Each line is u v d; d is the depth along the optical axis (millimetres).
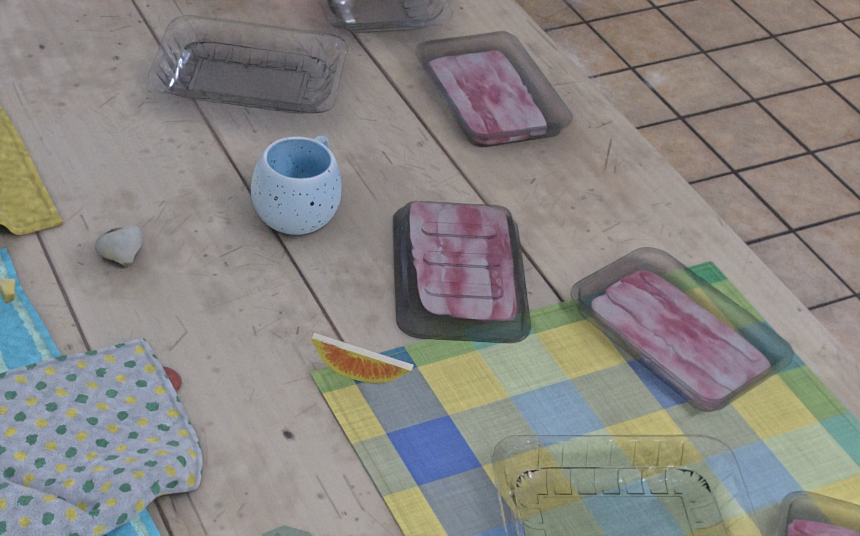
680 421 1320
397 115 1639
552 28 3346
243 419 1300
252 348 1364
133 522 1205
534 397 1333
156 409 1295
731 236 1514
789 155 3037
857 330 2663
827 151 3053
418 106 1653
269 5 1791
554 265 1468
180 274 1433
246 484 1246
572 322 1406
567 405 1327
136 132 1594
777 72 3257
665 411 1328
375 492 1247
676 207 1544
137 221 1487
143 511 1214
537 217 1521
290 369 1347
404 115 1640
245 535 1207
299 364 1352
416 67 1709
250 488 1243
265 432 1290
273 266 1448
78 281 1419
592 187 1562
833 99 3191
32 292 1405
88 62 1686
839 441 1311
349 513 1229
